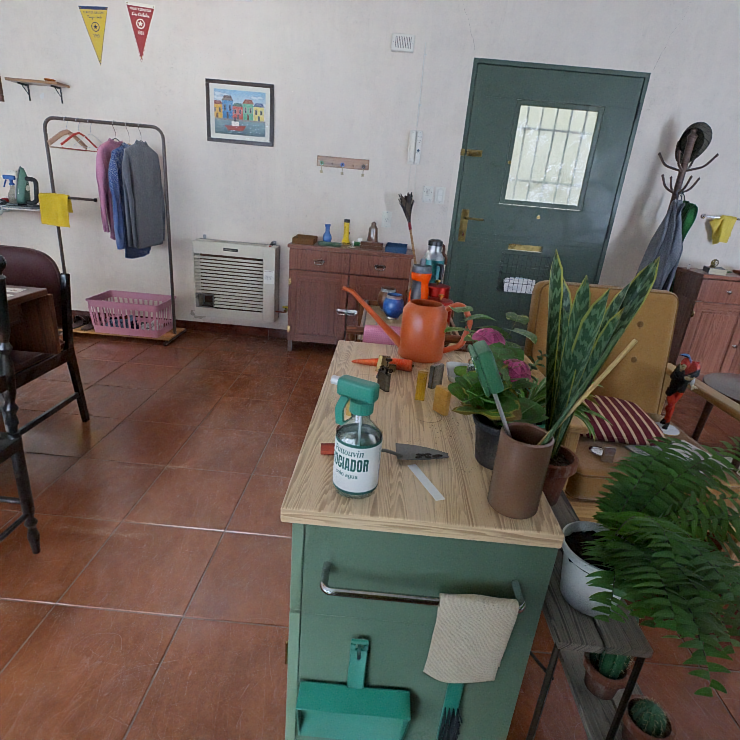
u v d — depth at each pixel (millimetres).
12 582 1498
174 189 3620
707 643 532
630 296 961
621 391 2084
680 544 555
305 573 733
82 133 3512
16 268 2130
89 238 3773
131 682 1240
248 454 2293
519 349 958
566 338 954
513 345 1063
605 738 915
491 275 3742
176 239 3748
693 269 3570
